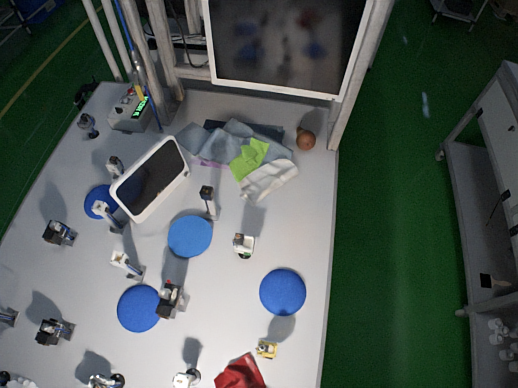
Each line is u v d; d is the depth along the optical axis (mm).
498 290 1388
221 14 674
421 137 2199
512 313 1331
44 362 632
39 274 748
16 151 2083
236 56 778
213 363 655
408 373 1367
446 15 3043
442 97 2468
